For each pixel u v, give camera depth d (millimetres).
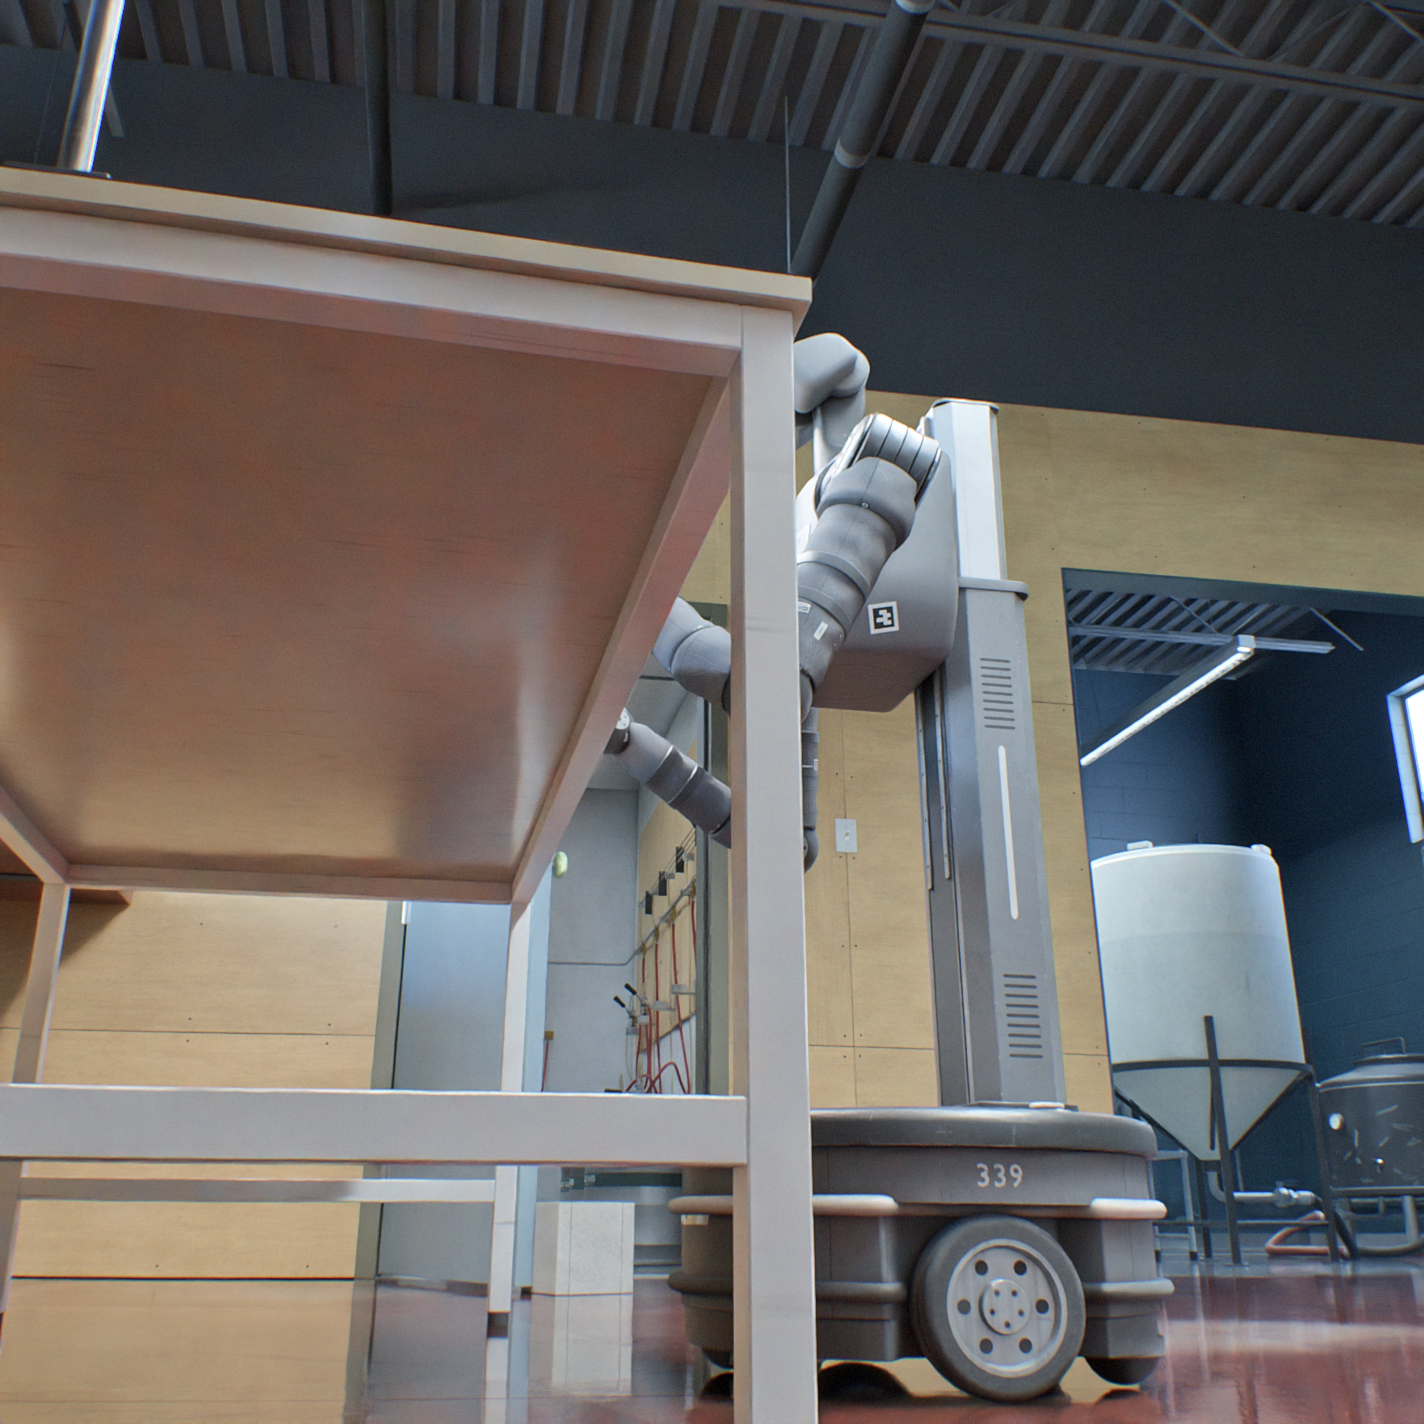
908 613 1691
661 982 6797
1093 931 4777
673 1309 2687
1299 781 10314
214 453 1095
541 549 1245
